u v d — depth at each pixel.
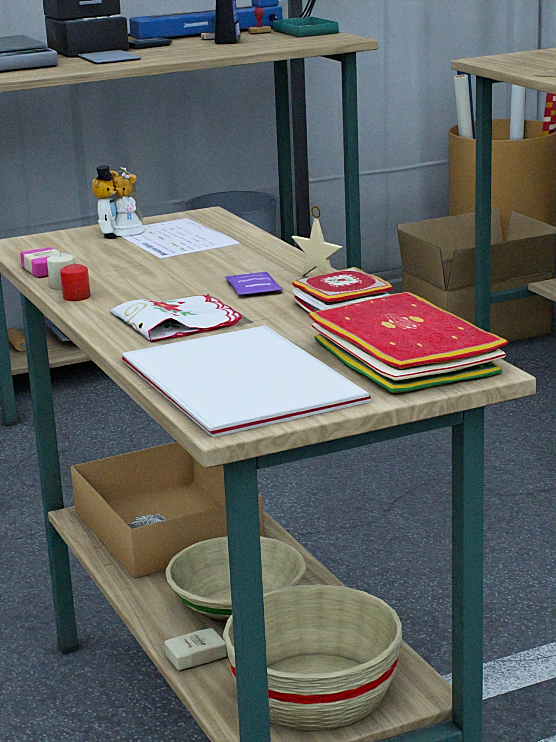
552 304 4.653
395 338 1.874
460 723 2.042
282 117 4.451
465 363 1.837
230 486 1.773
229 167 4.618
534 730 2.516
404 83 4.784
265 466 1.774
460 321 1.930
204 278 2.315
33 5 4.212
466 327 1.905
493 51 4.888
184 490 2.758
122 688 2.693
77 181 4.422
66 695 2.679
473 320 4.259
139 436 3.795
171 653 2.190
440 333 1.885
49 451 2.674
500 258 4.206
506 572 3.039
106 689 2.692
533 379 1.853
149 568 2.460
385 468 3.545
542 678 2.663
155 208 4.554
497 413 3.836
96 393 4.095
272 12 4.236
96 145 4.412
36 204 4.392
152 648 2.244
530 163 4.528
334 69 4.665
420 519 3.282
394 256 4.967
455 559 1.967
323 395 1.794
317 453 1.799
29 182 4.364
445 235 4.459
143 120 4.450
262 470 3.565
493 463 3.546
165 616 2.332
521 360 4.195
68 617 2.794
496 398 1.838
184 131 4.518
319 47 3.887
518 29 4.902
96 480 2.704
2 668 2.774
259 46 3.942
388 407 1.781
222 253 2.444
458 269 4.162
